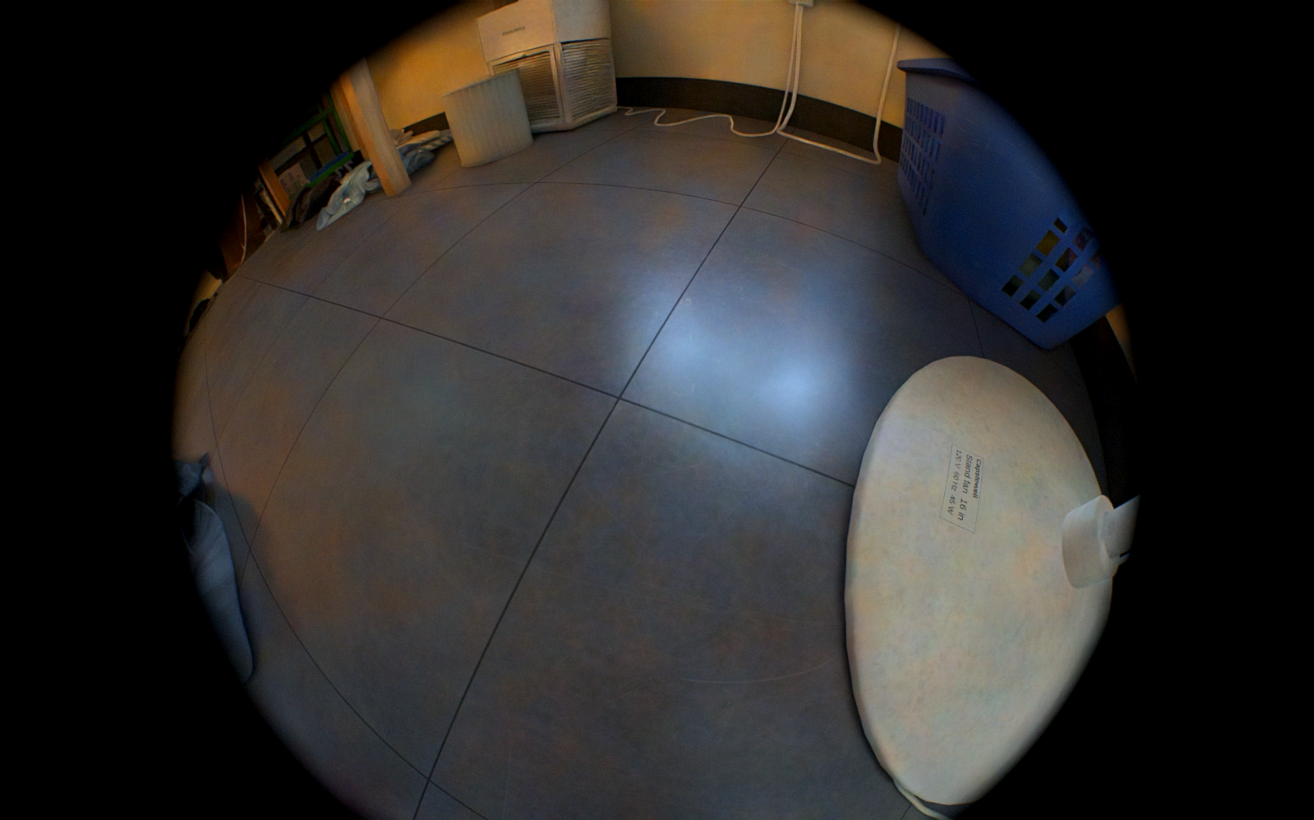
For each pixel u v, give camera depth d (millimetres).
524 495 206
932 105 195
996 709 96
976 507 157
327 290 353
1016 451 169
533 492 207
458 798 113
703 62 498
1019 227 170
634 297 278
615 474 211
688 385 238
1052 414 197
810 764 127
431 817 99
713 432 221
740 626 170
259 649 133
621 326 264
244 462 224
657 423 225
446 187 464
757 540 191
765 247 311
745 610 174
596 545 193
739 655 163
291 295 380
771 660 160
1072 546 106
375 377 257
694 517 198
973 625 127
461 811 107
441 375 252
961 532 155
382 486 210
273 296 406
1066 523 120
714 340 255
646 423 226
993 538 145
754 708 148
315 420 241
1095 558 82
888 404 219
